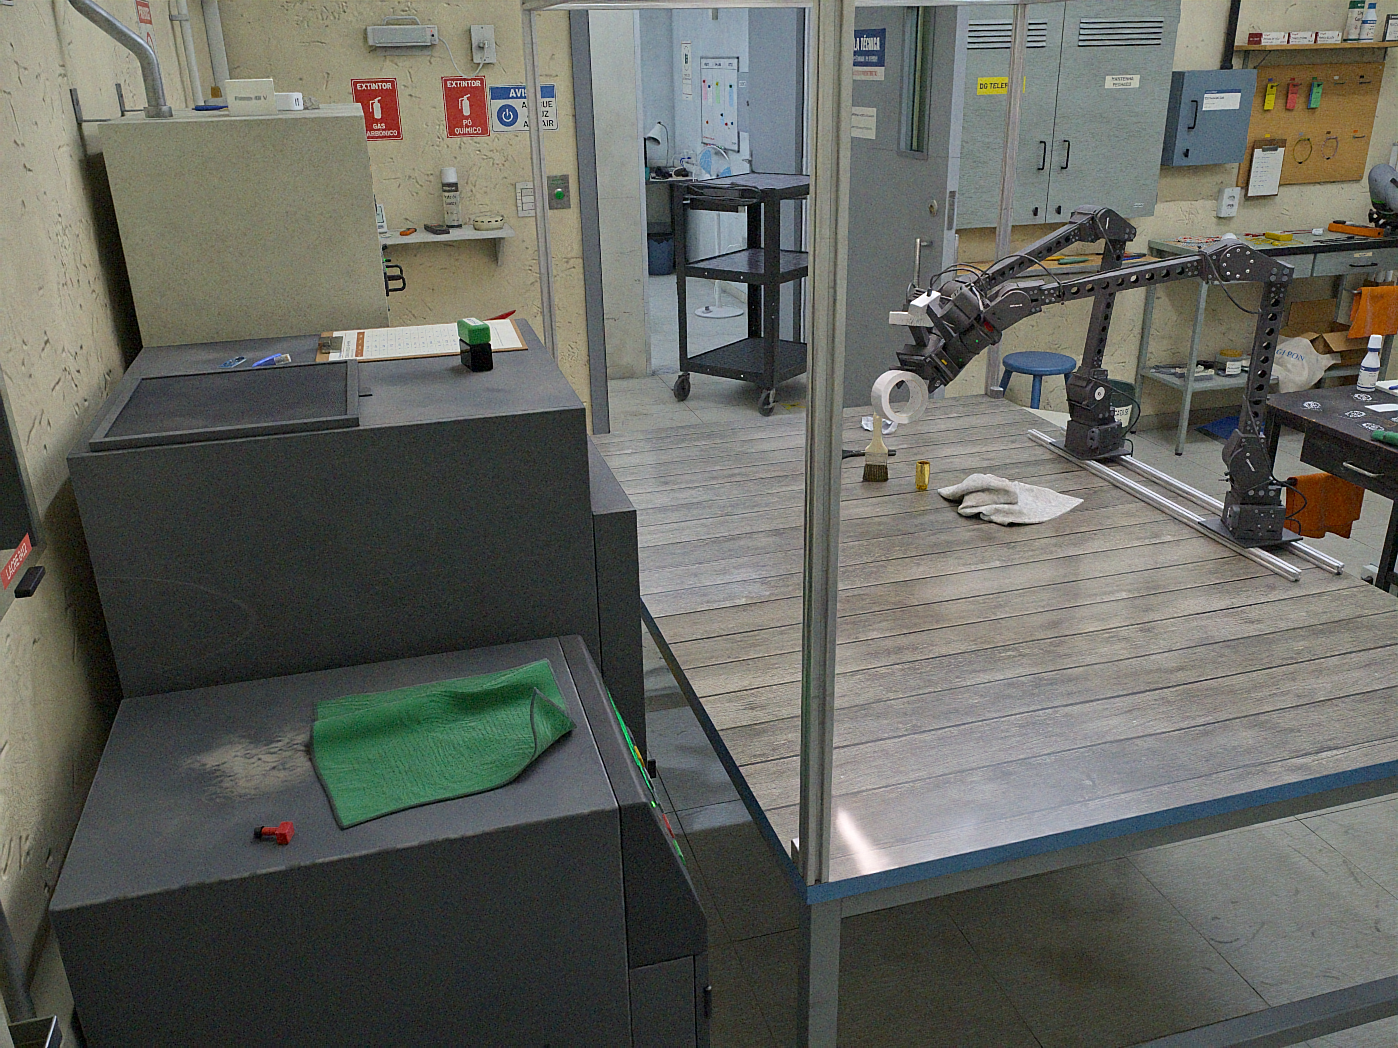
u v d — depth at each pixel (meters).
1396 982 1.887
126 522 1.406
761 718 1.761
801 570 2.257
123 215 1.845
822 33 1.043
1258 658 1.900
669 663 2.042
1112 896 2.414
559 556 1.577
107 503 1.392
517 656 1.512
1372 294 4.838
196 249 1.891
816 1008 1.500
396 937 1.192
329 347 1.814
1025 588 2.162
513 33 3.982
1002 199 3.142
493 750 1.301
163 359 1.796
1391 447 2.725
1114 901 2.400
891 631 2.014
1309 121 4.927
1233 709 1.758
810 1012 1.499
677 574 2.251
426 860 1.168
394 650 1.562
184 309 1.920
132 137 1.809
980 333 2.232
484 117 4.054
